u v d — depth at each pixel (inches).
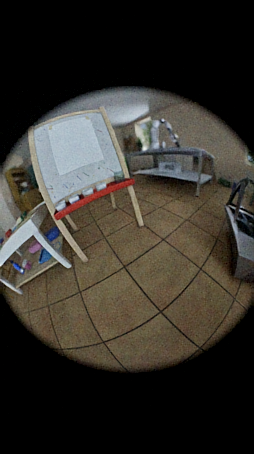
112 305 15.05
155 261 21.57
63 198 16.73
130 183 20.52
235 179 42.21
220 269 14.62
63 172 14.76
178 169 61.60
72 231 38.12
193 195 45.23
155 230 29.57
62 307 13.92
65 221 48.04
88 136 13.82
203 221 28.22
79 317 12.55
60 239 27.71
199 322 8.20
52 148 10.55
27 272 17.20
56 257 19.42
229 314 5.67
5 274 18.28
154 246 25.11
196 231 25.63
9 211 36.25
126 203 48.14
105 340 8.74
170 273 18.40
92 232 34.64
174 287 15.78
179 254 21.43
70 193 17.47
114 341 8.63
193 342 5.18
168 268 19.44
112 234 31.76
